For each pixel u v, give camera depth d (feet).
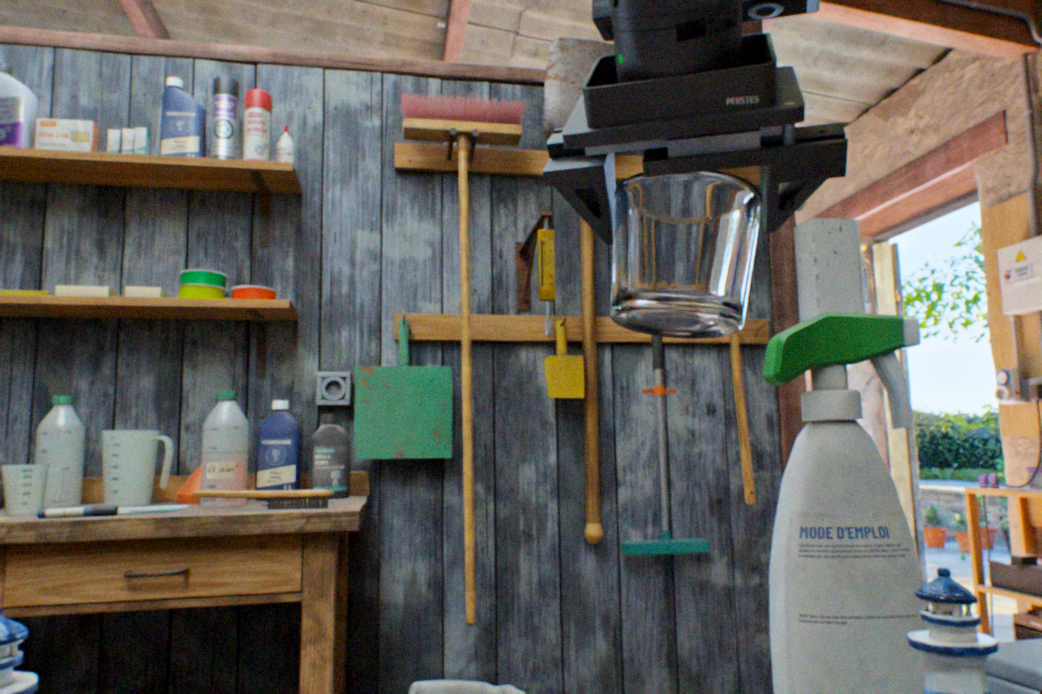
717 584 6.579
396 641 6.057
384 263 6.438
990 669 1.524
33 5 11.775
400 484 6.222
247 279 6.219
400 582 6.122
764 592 6.652
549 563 6.346
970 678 1.073
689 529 6.599
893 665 1.378
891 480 1.464
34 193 6.016
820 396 1.489
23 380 5.825
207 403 6.038
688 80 1.040
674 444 6.676
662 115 1.075
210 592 4.479
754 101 1.037
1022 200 8.870
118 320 6.011
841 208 12.475
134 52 6.293
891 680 1.374
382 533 6.146
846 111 12.143
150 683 5.706
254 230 6.283
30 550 4.343
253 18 11.267
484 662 6.158
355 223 6.441
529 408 6.489
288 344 6.211
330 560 4.620
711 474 6.701
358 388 5.957
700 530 6.616
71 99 6.164
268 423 5.715
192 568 4.479
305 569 4.588
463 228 6.092
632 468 6.582
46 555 4.354
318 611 4.570
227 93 6.001
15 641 1.010
